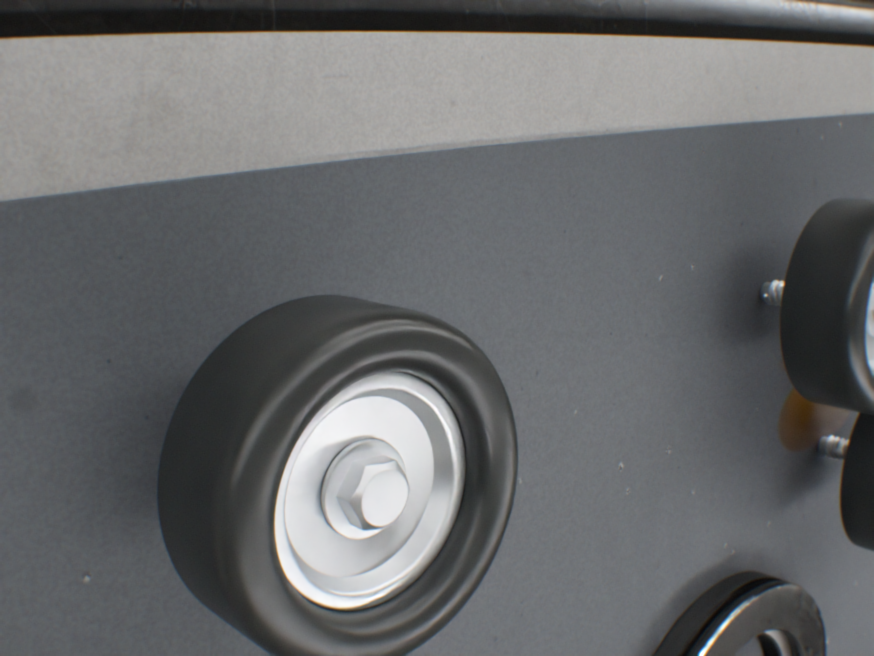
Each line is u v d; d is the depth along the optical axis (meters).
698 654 0.286
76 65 0.162
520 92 0.227
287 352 0.147
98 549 0.176
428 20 0.208
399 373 0.161
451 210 0.217
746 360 0.302
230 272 0.184
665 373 0.276
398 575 0.169
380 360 0.152
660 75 0.258
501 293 0.230
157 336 0.177
